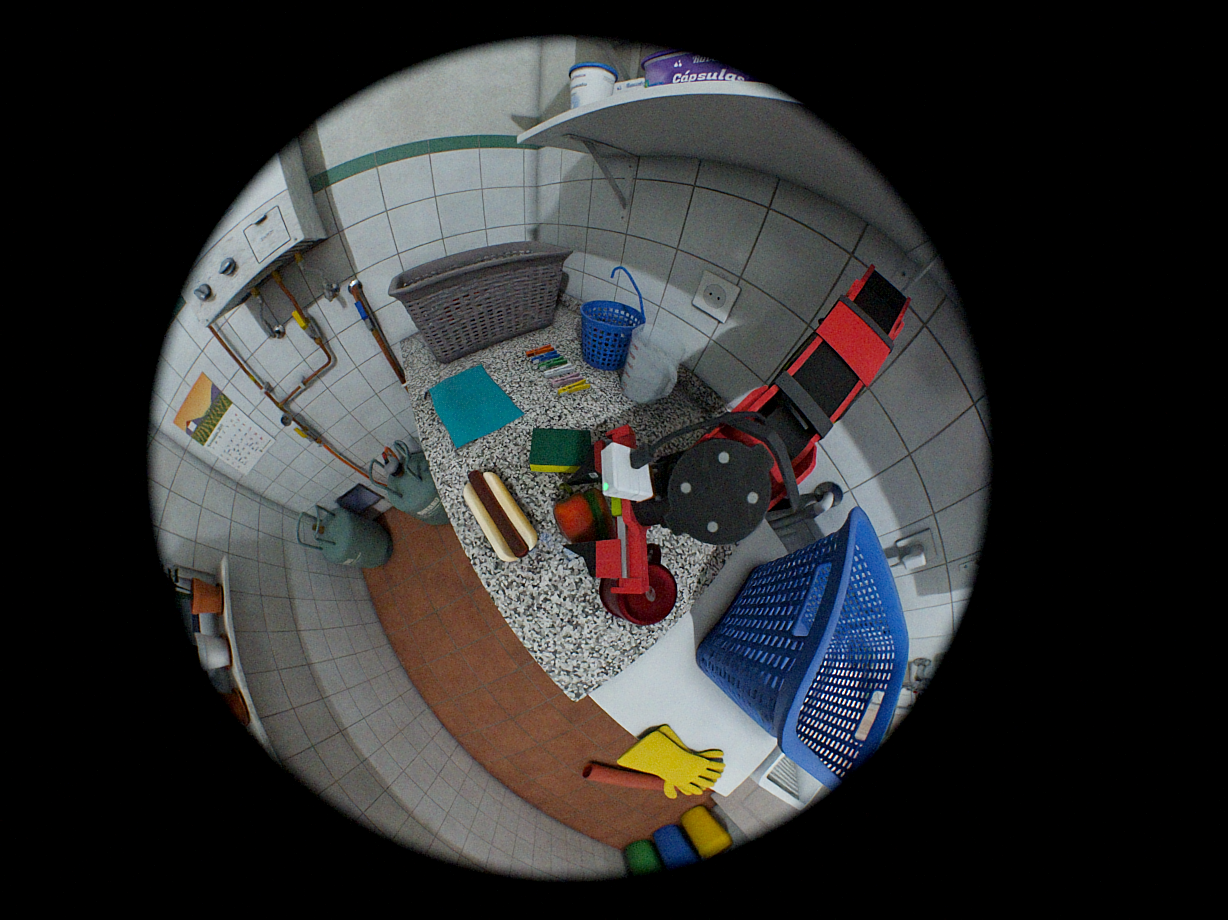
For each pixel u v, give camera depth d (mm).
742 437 124
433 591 941
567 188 327
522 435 395
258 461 309
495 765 395
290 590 333
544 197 395
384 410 719
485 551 292
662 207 237
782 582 209
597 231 389
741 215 149
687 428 115
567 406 435
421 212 282
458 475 348
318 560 596
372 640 623
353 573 817
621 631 245
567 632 243
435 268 429
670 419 437
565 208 389
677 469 119
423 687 627
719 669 177
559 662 220
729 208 153
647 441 404
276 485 423
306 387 390
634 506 193
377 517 1099
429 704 572
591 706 682
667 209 234
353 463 748
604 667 217
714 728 155
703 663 219
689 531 112
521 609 256
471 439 374
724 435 132
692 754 124
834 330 81
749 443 121
